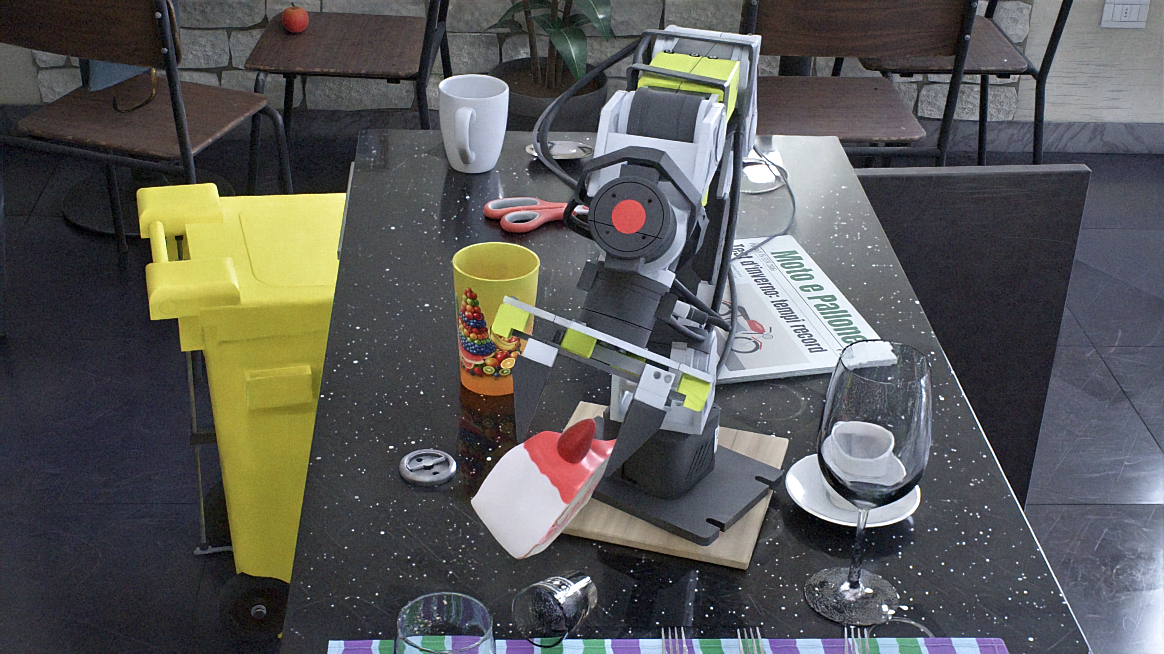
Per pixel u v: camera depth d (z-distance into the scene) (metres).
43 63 4.371
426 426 1.550
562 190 2.026
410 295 1.774
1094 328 3.759
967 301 2.479
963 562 1.399
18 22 3.164
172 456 3.163
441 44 4.096
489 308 1.551
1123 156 4.652
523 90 4.202
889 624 1.323
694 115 1.221
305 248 2.543
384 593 1.332
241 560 2.639
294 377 2.442
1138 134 4.645
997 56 3.960
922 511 1.462
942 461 1.533
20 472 3.097
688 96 1.237
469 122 2.006
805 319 1.748
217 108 3.481
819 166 2.122
